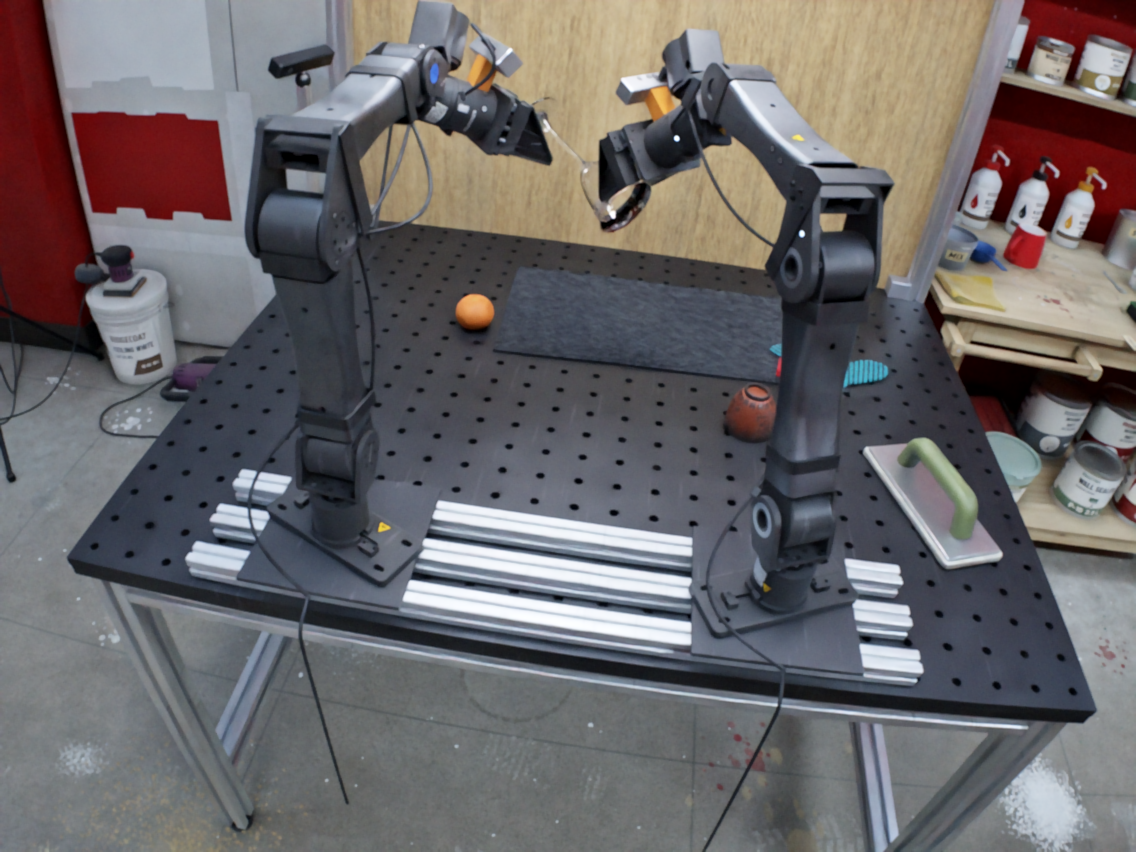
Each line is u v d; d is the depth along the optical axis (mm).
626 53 1375
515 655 849
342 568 851
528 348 1287
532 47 1387
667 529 995
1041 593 952
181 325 2553
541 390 1206
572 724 1630
